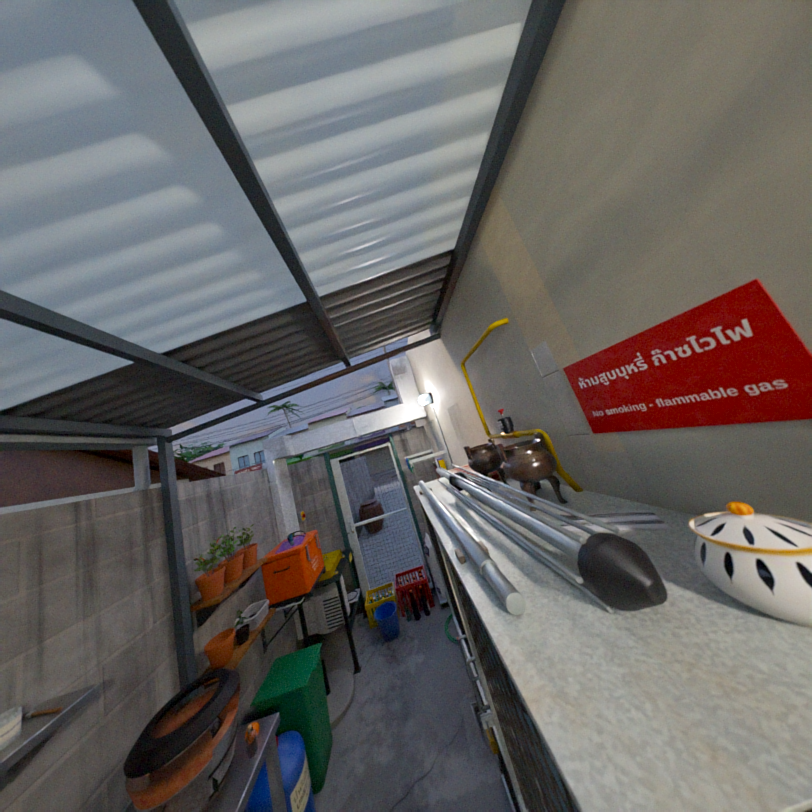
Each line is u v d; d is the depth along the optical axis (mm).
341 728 1635
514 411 917
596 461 608
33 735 632
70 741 794
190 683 1048
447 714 1532
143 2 268
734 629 237
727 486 376
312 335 1126
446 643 2046
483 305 917
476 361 1113
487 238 778
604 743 188
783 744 163
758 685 194
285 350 1140
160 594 1178
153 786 759
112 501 1095
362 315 1109
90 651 896
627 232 408
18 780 687
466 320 1093
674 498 455
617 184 402
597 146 414
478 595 389
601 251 456
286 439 2565
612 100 378
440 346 1567
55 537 892
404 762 1364
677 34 299
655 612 277
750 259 294
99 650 919
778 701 183
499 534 566
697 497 419
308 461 3152
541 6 396
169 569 1239
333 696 1813
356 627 2566
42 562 845
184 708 1014
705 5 274
